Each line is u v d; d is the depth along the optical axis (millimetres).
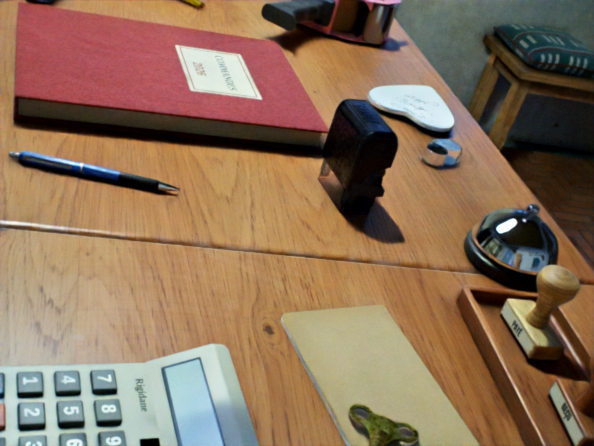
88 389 451
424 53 3124
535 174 3213
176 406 450
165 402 455
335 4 1072
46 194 619
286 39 1049
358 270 645
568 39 2980
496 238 681
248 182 715
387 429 492
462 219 764
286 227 670
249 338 542
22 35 784
